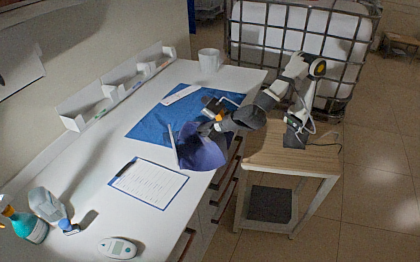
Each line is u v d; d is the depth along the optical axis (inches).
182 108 44.26
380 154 75.65
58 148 34.44
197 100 46.32
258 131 40.92
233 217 59.73
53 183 30.26
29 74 23.56
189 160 33.11
